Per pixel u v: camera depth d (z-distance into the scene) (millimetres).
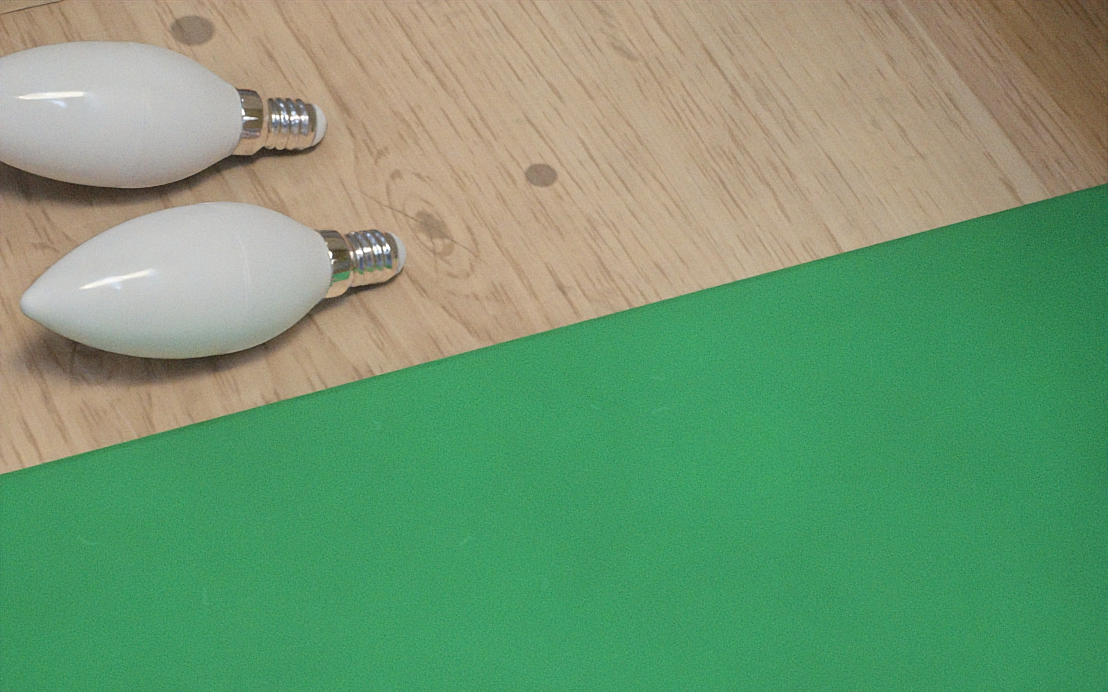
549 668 721
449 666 718
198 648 714
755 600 740
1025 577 753
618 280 805
